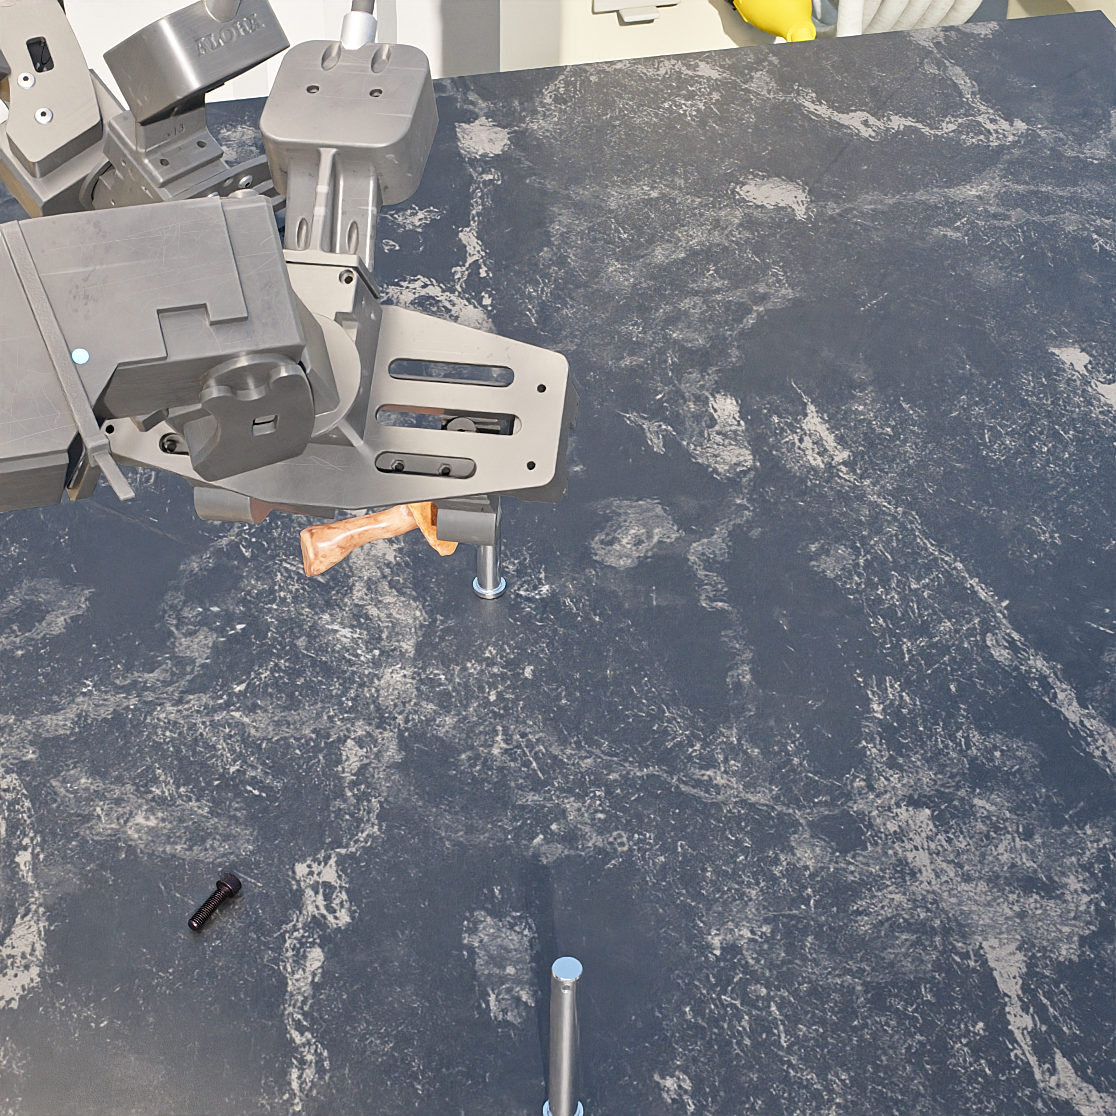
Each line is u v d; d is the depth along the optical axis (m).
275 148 0.751
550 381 0.758
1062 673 1.190
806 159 1.551
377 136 0.745
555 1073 0.960
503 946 1.052
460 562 1.245
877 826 1.110
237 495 0.807
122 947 1.048
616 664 1.189
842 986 1.039
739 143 1.564
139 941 1.051
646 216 1.497
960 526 1.274
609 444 1.322
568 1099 0.969
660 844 1.099
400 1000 1.029
